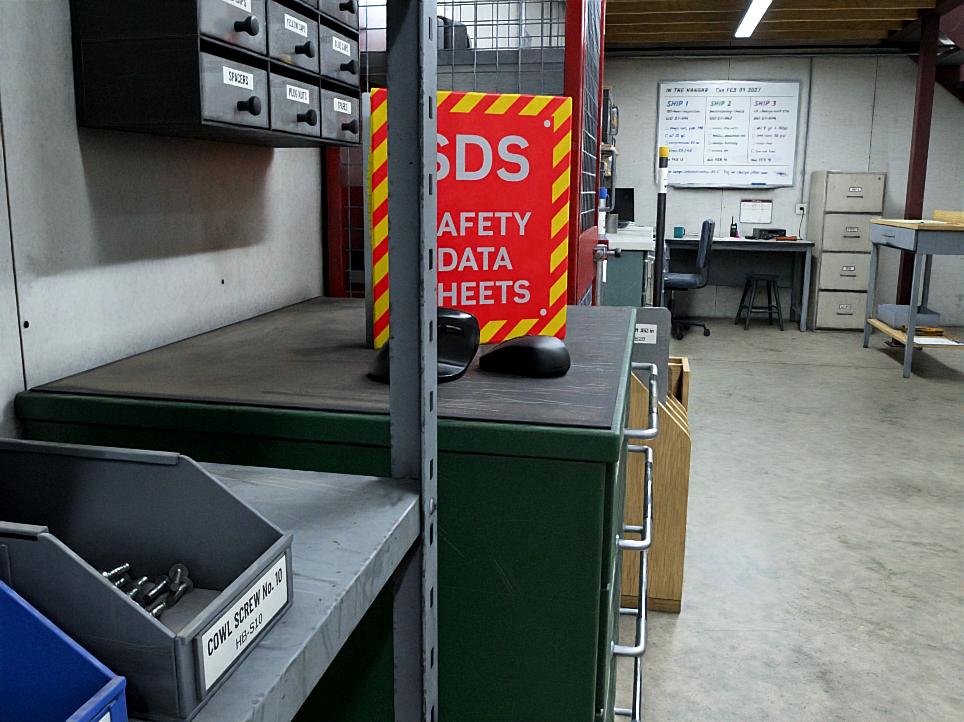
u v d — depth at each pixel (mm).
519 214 1059
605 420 724
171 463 432
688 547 2713
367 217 1050
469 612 760
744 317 7614
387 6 572
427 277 577
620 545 923
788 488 3257
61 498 455
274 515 560
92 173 924
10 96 796
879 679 1967
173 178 1084
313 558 495
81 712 279
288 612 431
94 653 339
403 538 563
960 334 6870
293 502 583
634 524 2262
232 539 437
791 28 6516
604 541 755
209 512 436
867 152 7138
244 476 634
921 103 5959
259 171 1322
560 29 5224
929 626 2209
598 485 712
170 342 1096
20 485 459
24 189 822
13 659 309
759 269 7460
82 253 914
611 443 698
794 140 7225
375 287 1017
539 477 722
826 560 2616
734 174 7381
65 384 837
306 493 601
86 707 282
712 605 2330
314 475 639
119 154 970
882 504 3089
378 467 751
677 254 7583
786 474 3419
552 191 1067
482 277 1059
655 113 7439
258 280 1338
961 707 1852
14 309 817
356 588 472
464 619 763
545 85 1785
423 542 606
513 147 1039
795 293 7406
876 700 1884
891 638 2151
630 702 1883
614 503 775
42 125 842
